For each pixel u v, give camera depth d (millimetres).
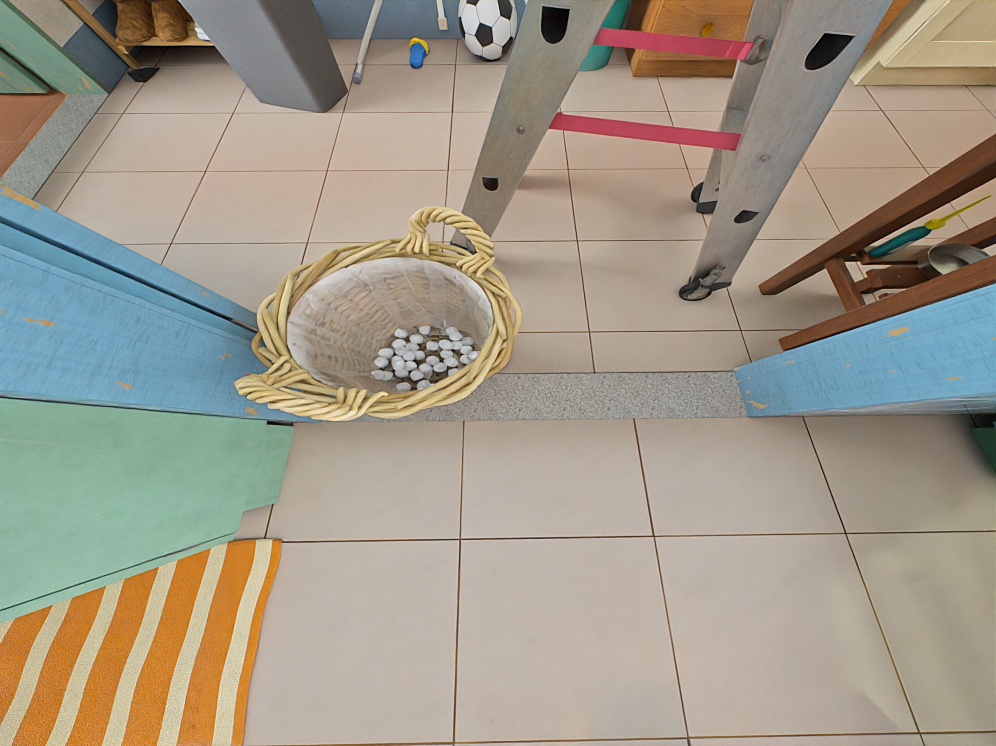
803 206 938
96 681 525
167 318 382
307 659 543
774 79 367
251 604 562
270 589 576
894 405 482
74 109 1093
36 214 288
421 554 601
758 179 490
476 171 569
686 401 715
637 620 565
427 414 701
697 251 874
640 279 838
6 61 1017
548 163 1002
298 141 1036
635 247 878
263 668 538
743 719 517
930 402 445
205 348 429
